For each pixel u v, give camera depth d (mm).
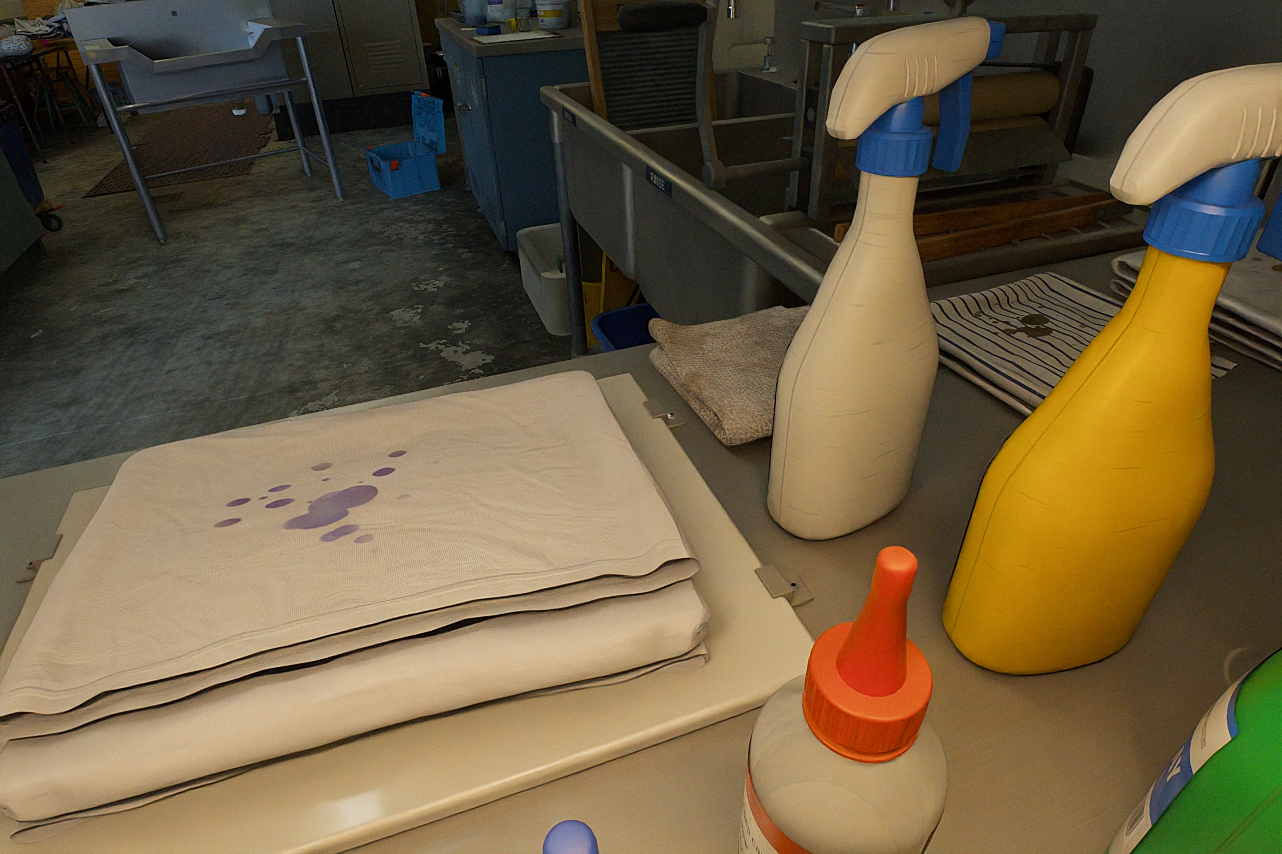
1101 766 301
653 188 1153
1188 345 251
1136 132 224
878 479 405
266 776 297
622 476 399
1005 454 301
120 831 278
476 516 375
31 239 3245
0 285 2965
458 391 574
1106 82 973
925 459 482
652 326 583
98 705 297
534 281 2599
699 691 327
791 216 837
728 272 953
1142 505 278
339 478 408
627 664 317
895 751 190
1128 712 322
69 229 3788
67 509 447
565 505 387
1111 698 328
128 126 6171
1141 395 259
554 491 395
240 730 280
